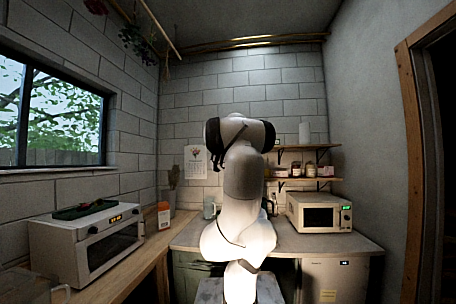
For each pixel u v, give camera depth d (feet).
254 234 1.100
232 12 3.346
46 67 2.024
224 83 4.573
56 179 2.051
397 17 1.727
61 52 2.038
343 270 2.353
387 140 2.186
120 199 3.338
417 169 1.663
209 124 0.959
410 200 1.756
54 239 1.496
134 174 3.829
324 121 4.112
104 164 3.213
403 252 1.827
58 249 1.484
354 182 3.051
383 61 2.110
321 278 2.405
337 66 3.452
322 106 4.129
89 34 2.470
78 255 1.464
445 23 1.232
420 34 1.451
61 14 1.965
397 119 1.975
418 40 1.488
